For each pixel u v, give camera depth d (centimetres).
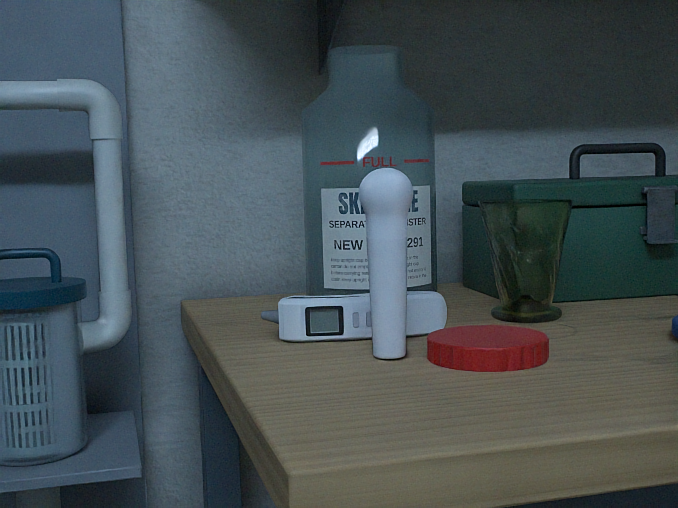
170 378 104.4
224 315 92.0
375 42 107.2
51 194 97.8
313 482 44.7
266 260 106.1
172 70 101.2
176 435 105.2
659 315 85.2
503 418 52.5
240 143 104.0
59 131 97.5
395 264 67.6
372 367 66.6
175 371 104.5
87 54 97.5
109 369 101.3
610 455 49.2
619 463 49.4
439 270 112.2
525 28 112.2
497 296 97.5
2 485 79.8
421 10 108.4
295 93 105.2
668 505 53.5
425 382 61.6
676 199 96.0
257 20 103.2
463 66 110.5
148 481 104.8
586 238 94.2
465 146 111.5
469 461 46.9
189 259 103.7
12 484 80.0
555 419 52.0
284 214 106.2
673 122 119.1
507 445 47.6
